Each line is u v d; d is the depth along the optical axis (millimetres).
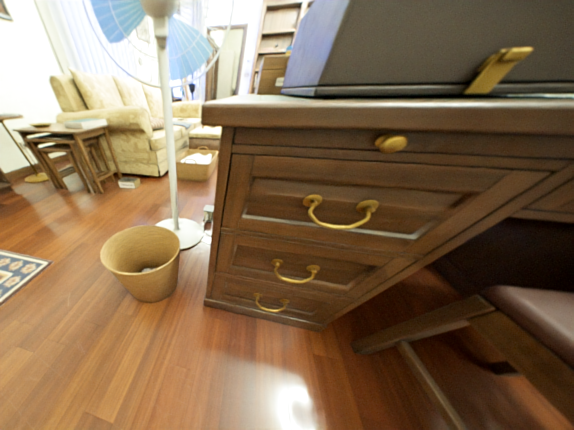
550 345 263
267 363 586
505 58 186
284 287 518
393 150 215
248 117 226
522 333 293
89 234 1130
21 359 602
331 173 274
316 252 394
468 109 176
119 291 804
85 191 1624
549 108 164
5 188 1597
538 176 219
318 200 306
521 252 639
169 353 611
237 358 598
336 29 207
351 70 223
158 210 1351
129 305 751
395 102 189
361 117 200
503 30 183
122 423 483
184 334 659
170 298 774
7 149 1792
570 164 206
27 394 532
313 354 605
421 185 256
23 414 499
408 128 197
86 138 1361
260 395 525
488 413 491
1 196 1562
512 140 202
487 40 189
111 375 565
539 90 205
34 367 584
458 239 297
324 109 203
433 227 295
